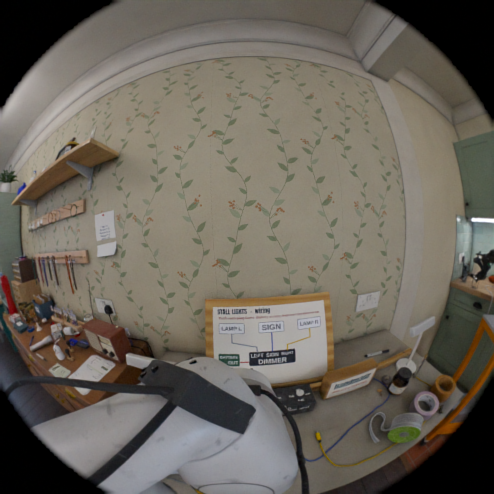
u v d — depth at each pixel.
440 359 0.522
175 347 0.660
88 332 0.473
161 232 0.594
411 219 0.564
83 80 0.382
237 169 0.563
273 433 0.055
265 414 0.068
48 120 0.457
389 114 0.490
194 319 0.637
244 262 0.604
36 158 0.523
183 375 0.055
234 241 0.595
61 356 0.338
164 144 0.549
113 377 0.379
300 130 0.537
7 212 0.403
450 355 0.434
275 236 0.591
